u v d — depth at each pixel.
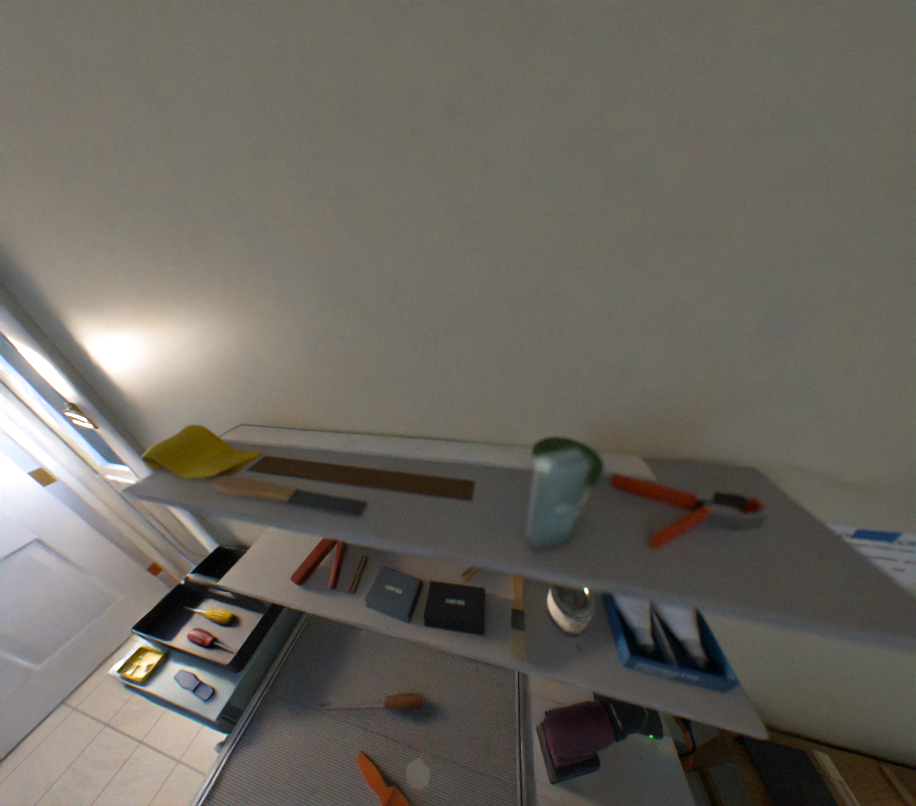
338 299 0.361
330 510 0.325
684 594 0.221
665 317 0.286
